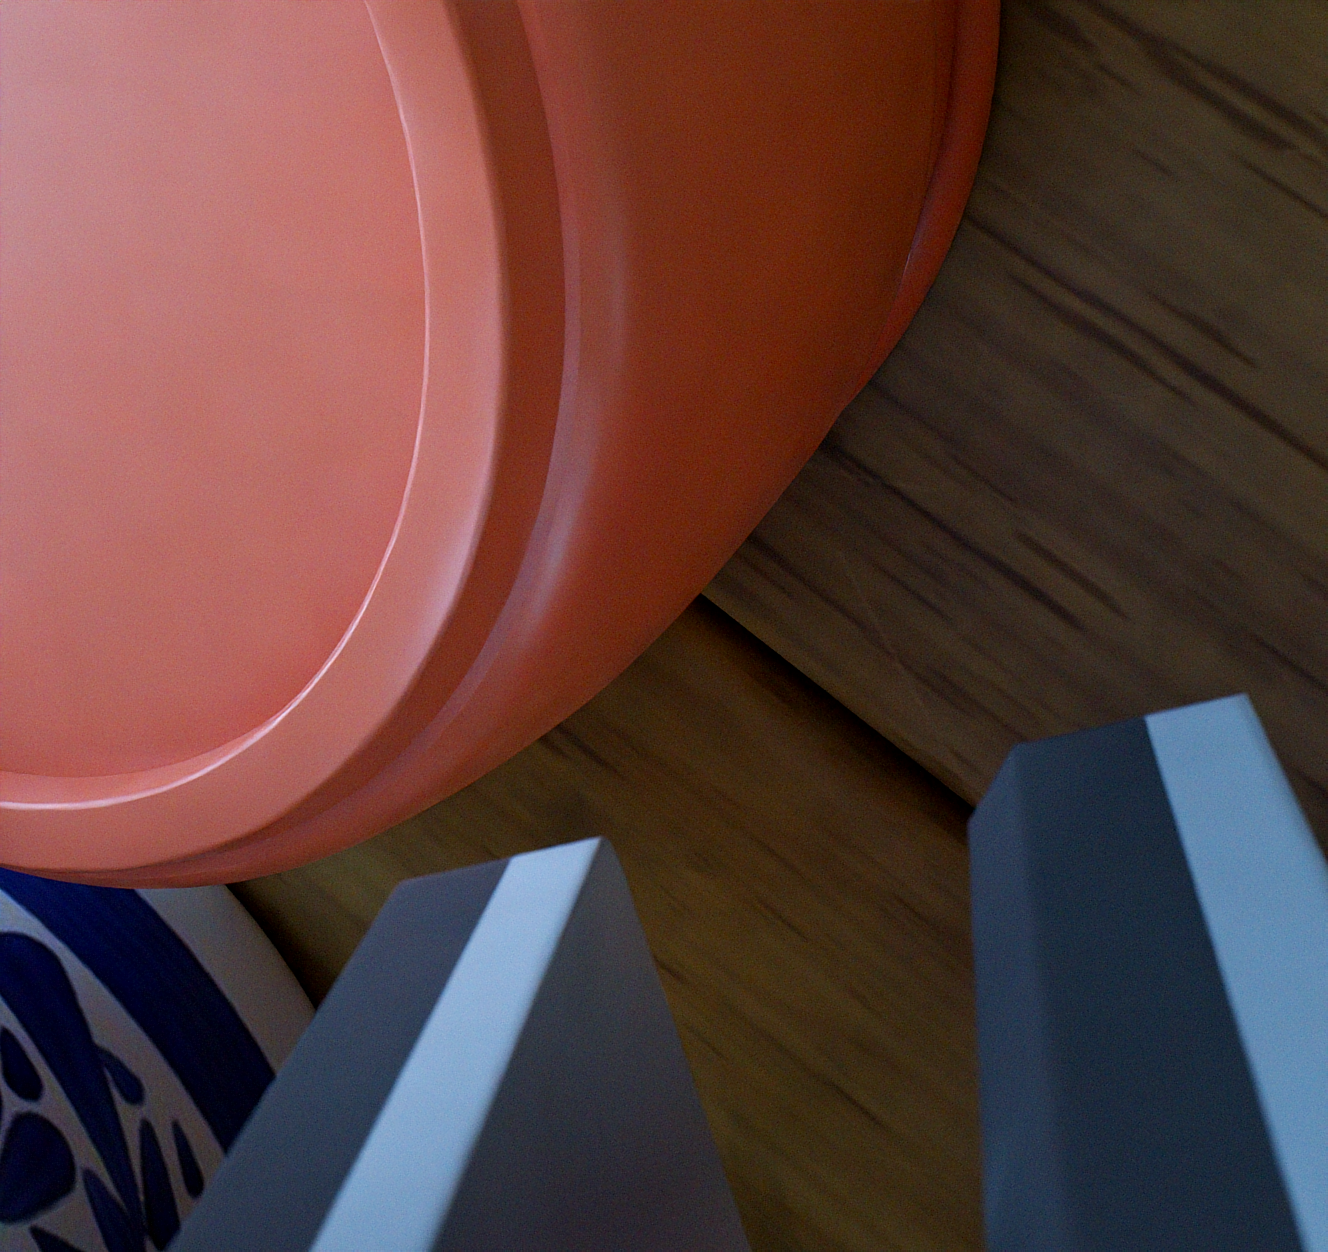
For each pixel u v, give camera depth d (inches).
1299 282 5.98
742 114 4.82
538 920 3.02
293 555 5.24
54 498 5.60
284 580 5.28
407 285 4.86
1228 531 6.27
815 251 5.14
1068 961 2.39
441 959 2.98
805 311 5.18
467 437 4.72
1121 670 6.55
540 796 7.80
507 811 7.89
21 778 5.91
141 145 5.14
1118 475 6.39
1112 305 6.26
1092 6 6.07
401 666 4.99
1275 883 2.42
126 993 8.03
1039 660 6.67
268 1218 2.35
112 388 5.39
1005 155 6.31
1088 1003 2.27
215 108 5.00
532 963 2.86
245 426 5.21
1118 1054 2.15
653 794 7.54
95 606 5.63
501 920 3.06
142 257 5.23
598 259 4.62
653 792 7.54
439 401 4.74
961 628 6.78
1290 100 5.87
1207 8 5.91
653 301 4.70
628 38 4.58
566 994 2.88
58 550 5.64
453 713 5.12
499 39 4.51
